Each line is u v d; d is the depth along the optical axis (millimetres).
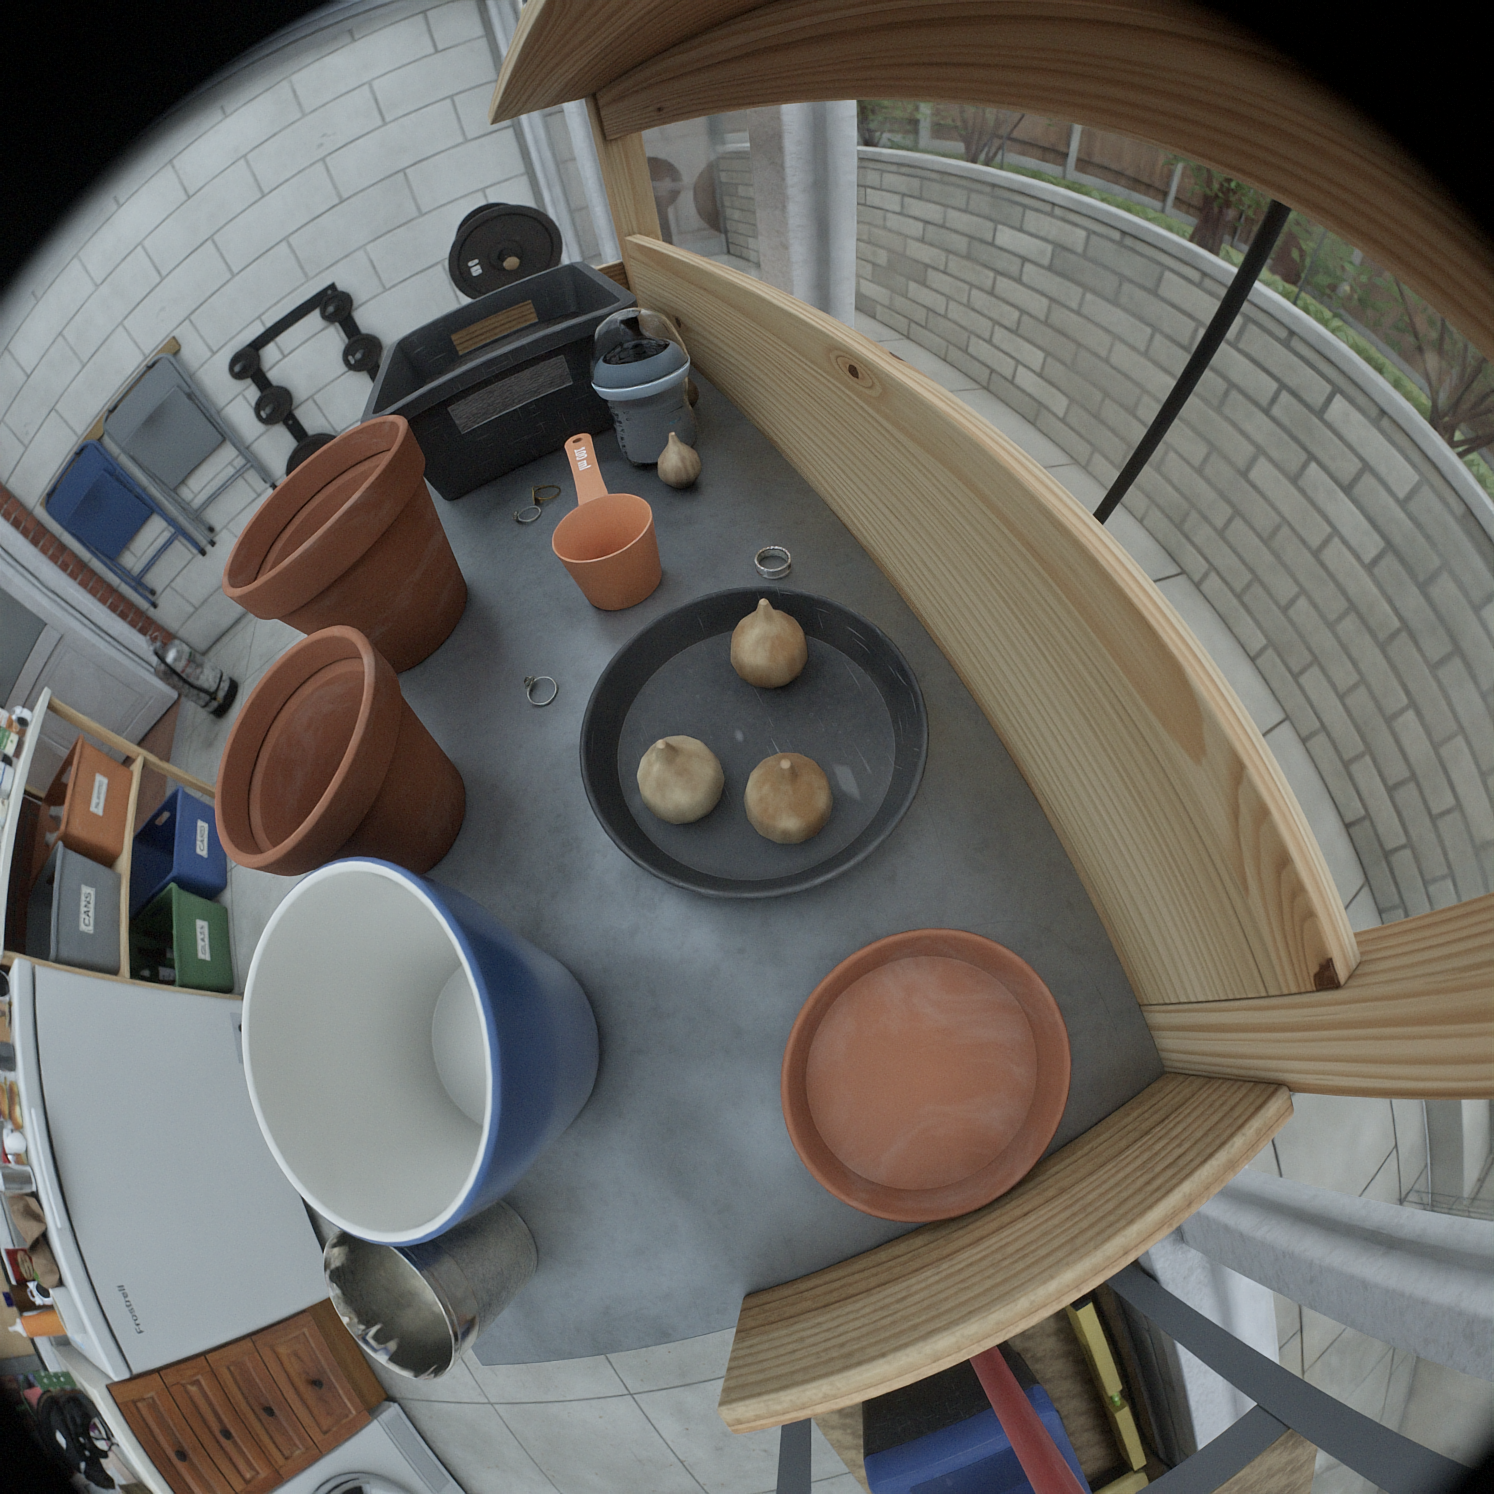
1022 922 243
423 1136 190
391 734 189
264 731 199
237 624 1653
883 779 260
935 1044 224
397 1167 162
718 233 2362
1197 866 161
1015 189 768
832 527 321
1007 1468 252
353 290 807
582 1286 203
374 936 192
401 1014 218
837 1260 203
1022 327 1276
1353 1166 756
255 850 176
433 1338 145
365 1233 111
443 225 765
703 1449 741
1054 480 160
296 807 219
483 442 331
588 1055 210
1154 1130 170
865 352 196
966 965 232
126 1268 281
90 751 699
